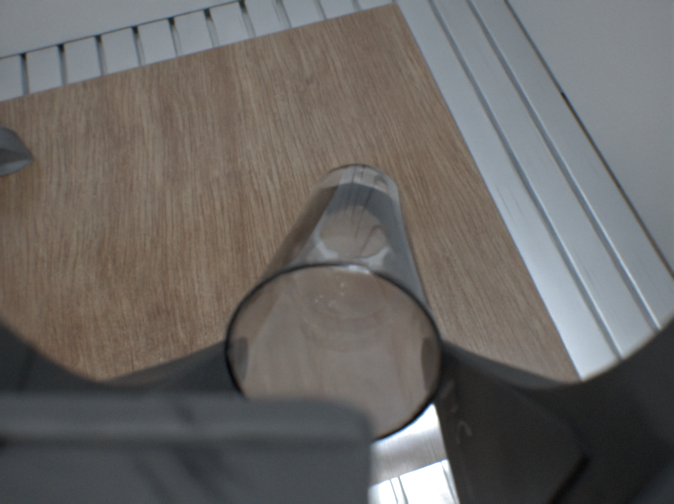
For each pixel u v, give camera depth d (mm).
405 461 440
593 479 63
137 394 81
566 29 558
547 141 580
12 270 518
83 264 519
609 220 531
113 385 73
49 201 549
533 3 604
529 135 574
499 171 556
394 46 626
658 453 51
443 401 134
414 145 568
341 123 582
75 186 555
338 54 623
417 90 599
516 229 528
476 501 109
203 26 648
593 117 557
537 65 614
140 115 592
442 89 602
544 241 523
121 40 641
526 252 518
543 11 589
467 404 113
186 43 637
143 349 483
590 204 538
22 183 558
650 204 511
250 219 536
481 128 579
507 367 106
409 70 611
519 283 502
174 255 521
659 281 503
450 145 568
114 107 597
